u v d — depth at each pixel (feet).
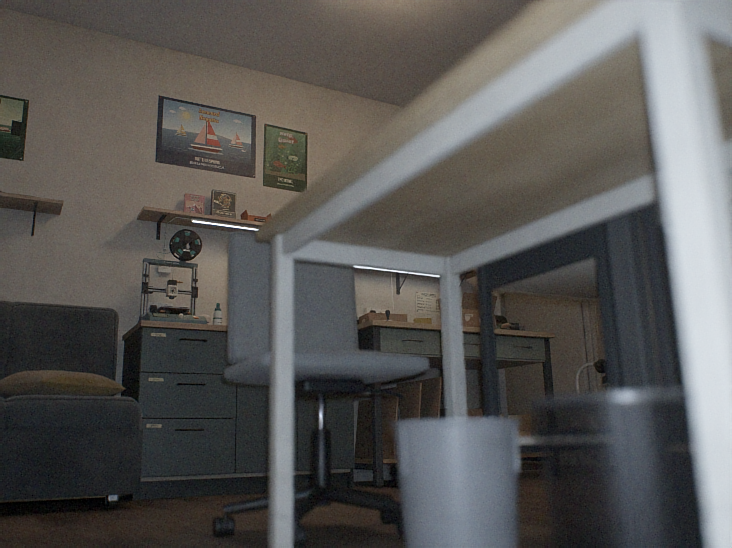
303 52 13.453
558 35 2.666
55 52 12.095
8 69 11.633
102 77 12.421
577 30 2.575
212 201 12.673
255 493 10.587
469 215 4.826
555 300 18.593
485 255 5.466
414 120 3.367
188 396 10.288
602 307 4.733
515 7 12.176
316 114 14.547
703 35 2.688
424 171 4.013
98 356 10.670
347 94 15.066
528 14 2.636
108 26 12.441
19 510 8.415
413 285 14.812
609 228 4.694
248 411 10.693
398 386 13.628
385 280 14.485
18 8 11.843
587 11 2.523
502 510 3.766
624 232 4.576
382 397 13.232
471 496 3.714
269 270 6.988
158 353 10.209
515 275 5.594
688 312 2.009
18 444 7.961
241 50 13.330
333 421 11.368
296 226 4.911
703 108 2.104
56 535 6.001
